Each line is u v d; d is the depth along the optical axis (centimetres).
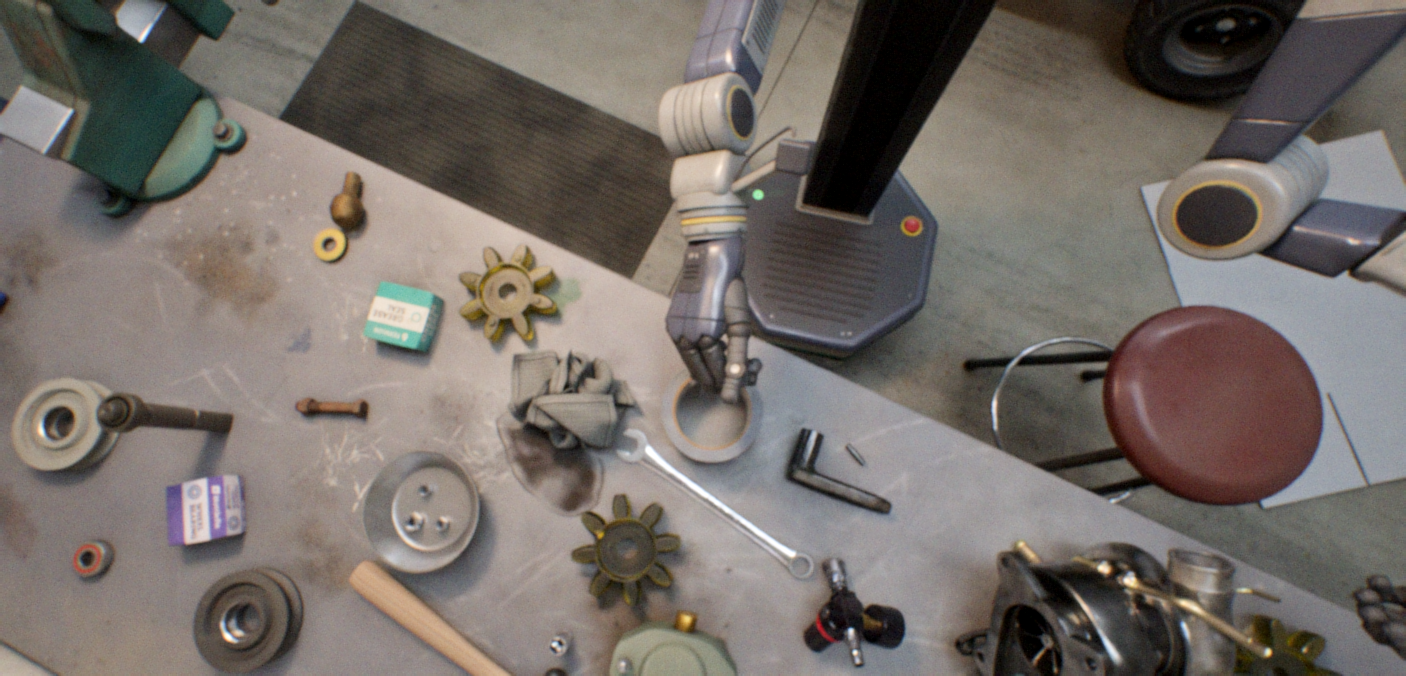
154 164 74.5
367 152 175.2
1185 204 52.1
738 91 49.7
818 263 138.6
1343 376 152.9
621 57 176.6
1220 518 149.7
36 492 71.7
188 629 68.4
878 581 65.7
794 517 67.2
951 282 161.9
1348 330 154.5
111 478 71.5
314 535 69.3
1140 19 149.8
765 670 64.9
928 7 76.7
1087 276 160.4
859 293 137.0
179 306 74.4
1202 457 92.8
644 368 70.5
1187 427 93.5
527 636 66.5
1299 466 92.7
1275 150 46.7
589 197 169.9
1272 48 142.8
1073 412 155.2
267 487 70.4
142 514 70.7
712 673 58.3
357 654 67.1
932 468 67.3
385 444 70.6
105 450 71.5
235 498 68.9
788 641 65.2
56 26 60.7
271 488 70.4
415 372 71.7
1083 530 65.5
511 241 73.6
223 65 182.5
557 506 68.6
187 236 75.8
